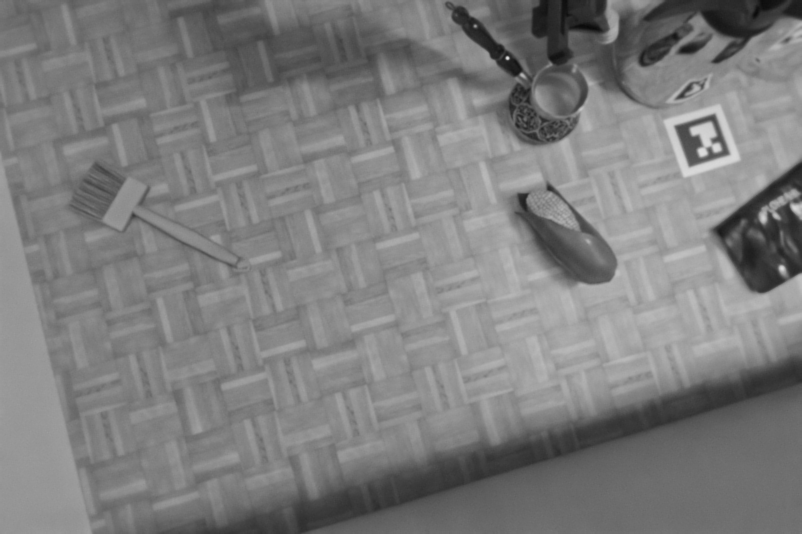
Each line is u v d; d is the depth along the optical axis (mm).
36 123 743
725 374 731
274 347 724
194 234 717
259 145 746
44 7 756
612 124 757
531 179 748
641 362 730
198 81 752
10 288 675
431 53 760
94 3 758
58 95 747
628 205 748
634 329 734
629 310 736
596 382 727
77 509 684
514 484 668
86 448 709
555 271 738
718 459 584
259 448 713
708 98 762
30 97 746
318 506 708
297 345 725
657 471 596
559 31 444
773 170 755
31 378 666
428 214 742
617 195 748
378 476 713
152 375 718
